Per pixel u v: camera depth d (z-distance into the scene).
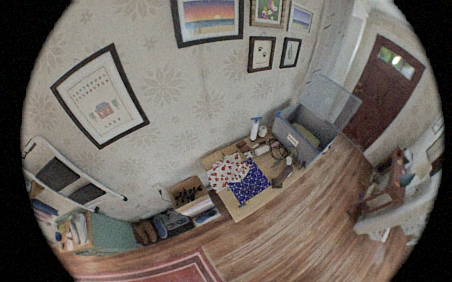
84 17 0.109
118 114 0.422
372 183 1.216
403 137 0.931
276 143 1.001
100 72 0.274
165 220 1.180
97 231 0.545
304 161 0.830
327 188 1.477
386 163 1.197
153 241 1.043
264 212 1.356
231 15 0.383
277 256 1.012
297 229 1.189
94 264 0.588
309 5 0.446
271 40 0.547
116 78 0.330
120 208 0.846
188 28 0.355
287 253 1.020
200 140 0.846
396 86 0.839
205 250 1.076
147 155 0.675
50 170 0.221
